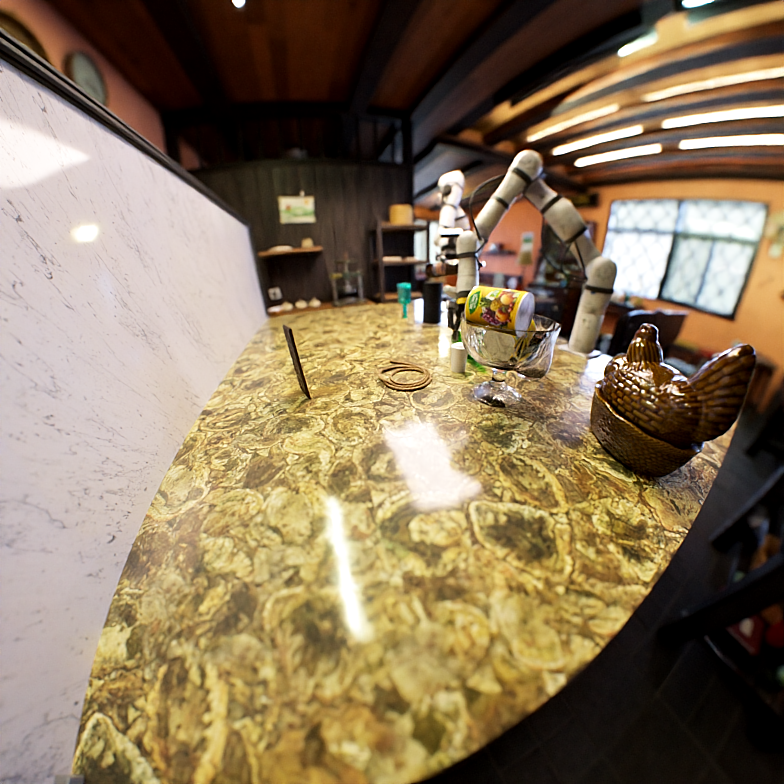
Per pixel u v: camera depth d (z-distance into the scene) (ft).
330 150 7.111
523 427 1.392
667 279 7.731
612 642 1.847
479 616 0.593
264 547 0.780
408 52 2.885
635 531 0.751
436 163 8.808
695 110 2.478
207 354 1.878
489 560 0.745
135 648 0.395
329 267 6.727
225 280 2.552
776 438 3.582
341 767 0.276
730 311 5.759
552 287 12.243
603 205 9.252
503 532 0.834
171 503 0.899
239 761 0.246
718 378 0.614
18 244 0.313
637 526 0.767
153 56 1.555
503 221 15.801
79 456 0.557
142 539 0.719
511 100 4.370
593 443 1.229
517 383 1.897
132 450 0.849
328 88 3.814
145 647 0.408
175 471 1.075
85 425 0.611
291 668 0.463
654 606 2.038
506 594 0.641
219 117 3.713
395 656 0.510
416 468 1.142
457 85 3.687
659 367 0.930
